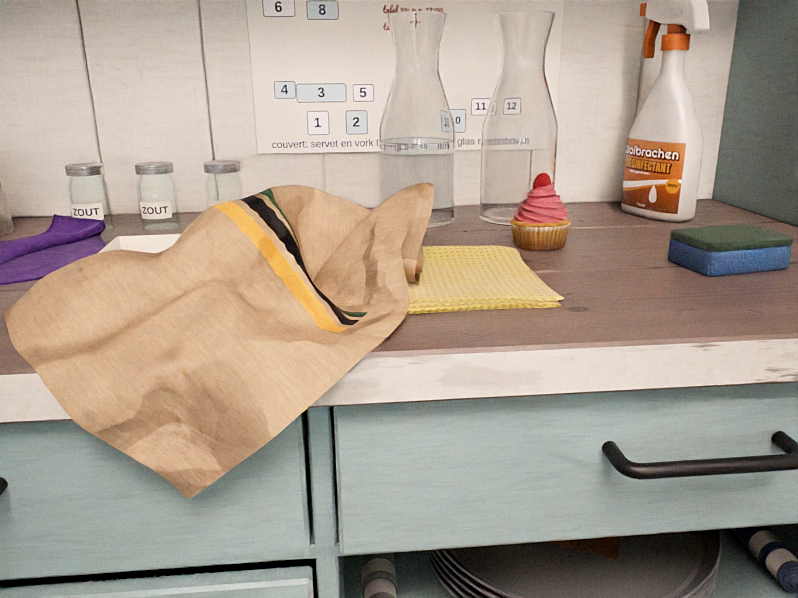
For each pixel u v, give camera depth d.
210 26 0.852
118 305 0.493
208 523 0.500
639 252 0.697
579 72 0.914
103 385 0.421
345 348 0.450
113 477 0.480
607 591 0.711
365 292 0.535
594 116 0.935
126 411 0.424
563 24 0.892
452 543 0.527
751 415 0.516
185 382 0.432
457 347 0.457
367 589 0.744
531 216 0.697
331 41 0.867
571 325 0.495
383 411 0.484
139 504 0.489
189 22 0.848
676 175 0.812
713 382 0.480
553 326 0.494
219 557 0.510
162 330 0.458
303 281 0.495
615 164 0.959
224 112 0.887
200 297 0.479
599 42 0.904
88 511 0.487
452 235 0.779
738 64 0.909
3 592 0.516
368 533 0.516
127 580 0.527
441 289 0.559
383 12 0.862
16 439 0.464
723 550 0.842
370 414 0.484
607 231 0.792
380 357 0.449
